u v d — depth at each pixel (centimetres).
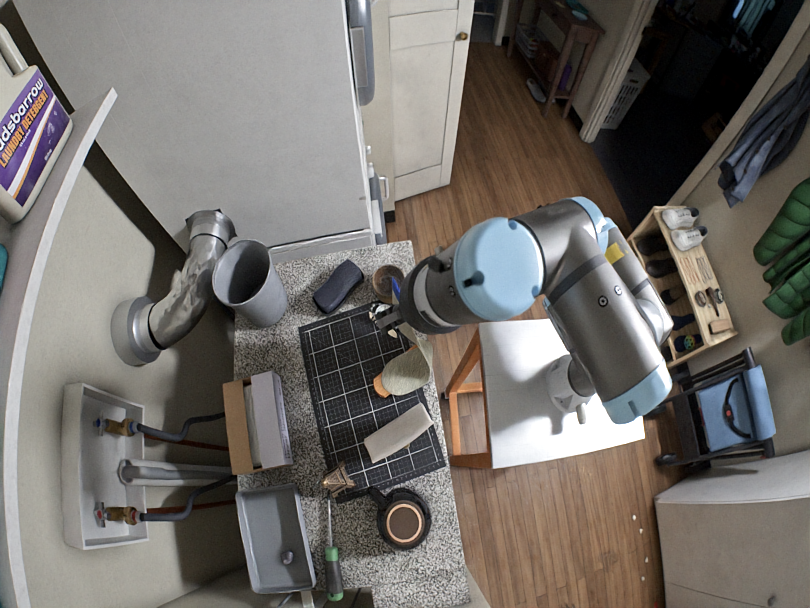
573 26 166.4
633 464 147.5
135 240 67.8
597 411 72.9
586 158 225.6
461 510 140.7
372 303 75.8
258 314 65.8
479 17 308.2
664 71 267.9
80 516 31.7
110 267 57.5
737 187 96.6
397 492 56.7
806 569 38.5
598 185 215.8
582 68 198.7
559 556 131.8
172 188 59.9
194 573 65.8
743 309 114.2
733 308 120.8
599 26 170.6
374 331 73.4
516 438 70.6
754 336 107.8
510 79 258.5
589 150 229.5
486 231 20.8
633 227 203.8
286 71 46.9
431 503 61.1
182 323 63.4
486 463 74.2
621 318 22.2
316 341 72.1
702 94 273.6
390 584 54.8
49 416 34.0
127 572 42.4
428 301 29.5
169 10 30.2
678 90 276.7
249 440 60.9
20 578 8.8
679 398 136.1
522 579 128.1
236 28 37.5
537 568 130.0
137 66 34.9
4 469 11.5
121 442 53.4
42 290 35.6
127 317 57.2
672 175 229.8
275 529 57.1
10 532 9.9
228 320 123.9
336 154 65.8
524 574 129.1
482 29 295.5
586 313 23.5
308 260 79.6
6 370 14.6
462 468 147.8
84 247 48.3
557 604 122.5
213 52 39.3
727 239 119.8
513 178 212.3
